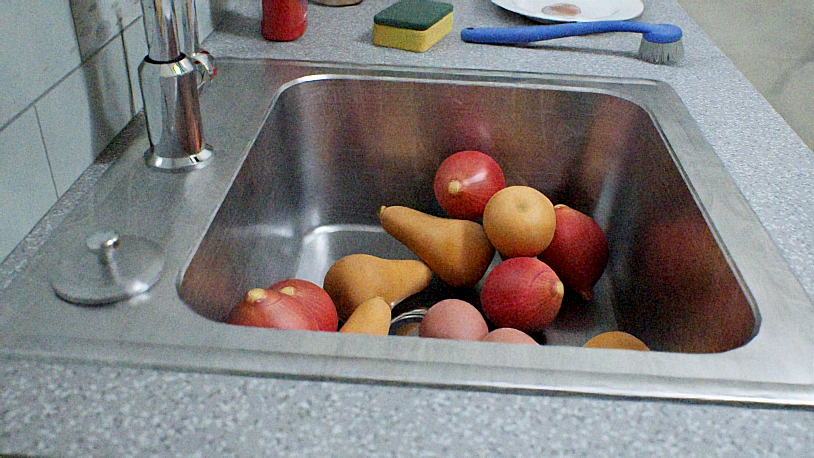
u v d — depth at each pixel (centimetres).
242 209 58.0
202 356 38.7
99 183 53.7
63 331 40.2
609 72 77.9
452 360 39.3
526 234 65.1
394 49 81.8
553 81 74.4
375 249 78.5
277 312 50.6
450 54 80.9
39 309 41.7
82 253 45.2
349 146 77.5
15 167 46.4
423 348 40.0
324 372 38.1
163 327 40.8
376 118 75.8
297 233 77.7
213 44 81.4
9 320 40.8
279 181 70.0
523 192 66.7
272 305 50.7
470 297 72.0
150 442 34.2
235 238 56.2
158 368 38.2
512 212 65.7
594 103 73.7
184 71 52.9
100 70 57.3
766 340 41.4
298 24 82.3
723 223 52.1
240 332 40.6
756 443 35.3
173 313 41.8
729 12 137.2
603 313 70.5
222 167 56.7
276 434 34.9
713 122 67.7
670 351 56.7
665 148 63.2
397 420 35.9
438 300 71.4
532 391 37.6
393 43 81.7
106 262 44.1
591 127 74.9
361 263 64.8
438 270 70.5
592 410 36.8
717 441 35.3
